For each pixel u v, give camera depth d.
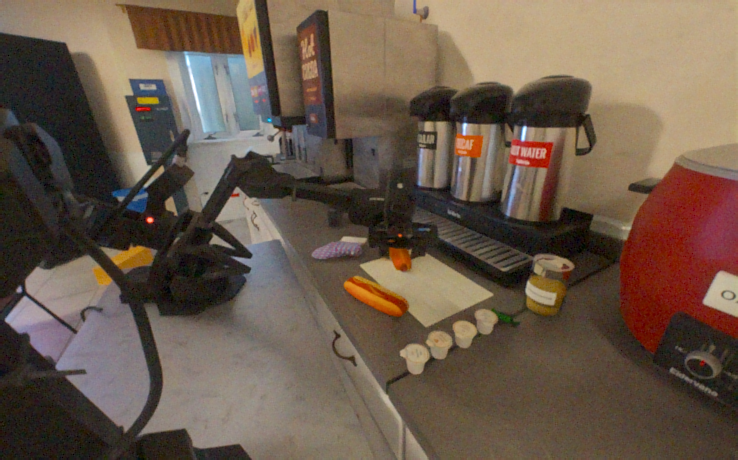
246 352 0.570
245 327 0.636
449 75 1.078
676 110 0.586
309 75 0.963
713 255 0.316
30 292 2.208
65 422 0.157
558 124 0.584
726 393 0.318
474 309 0.548
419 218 0.954
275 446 0.411
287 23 1.022
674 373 0.354
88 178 2.720
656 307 0.380
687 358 0.329
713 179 0.329
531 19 0.789
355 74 0.923
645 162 0.645
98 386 0.506
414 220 0.880
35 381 0.134
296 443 0.414
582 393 0.386
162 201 0.355
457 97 0.715
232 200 3.523
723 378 0.318
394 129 1.060
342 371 0.731
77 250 0.341
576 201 0.786
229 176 0.545
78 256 2.722
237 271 0.425
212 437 0.424
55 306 2.044
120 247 0.376
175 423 0.444
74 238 0.192
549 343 0.467
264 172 0.586
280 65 1.054
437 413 0.365
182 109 2.984
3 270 0.116
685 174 0.366
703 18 0.532
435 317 0.528
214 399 0.479
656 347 0.398
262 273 0.842
